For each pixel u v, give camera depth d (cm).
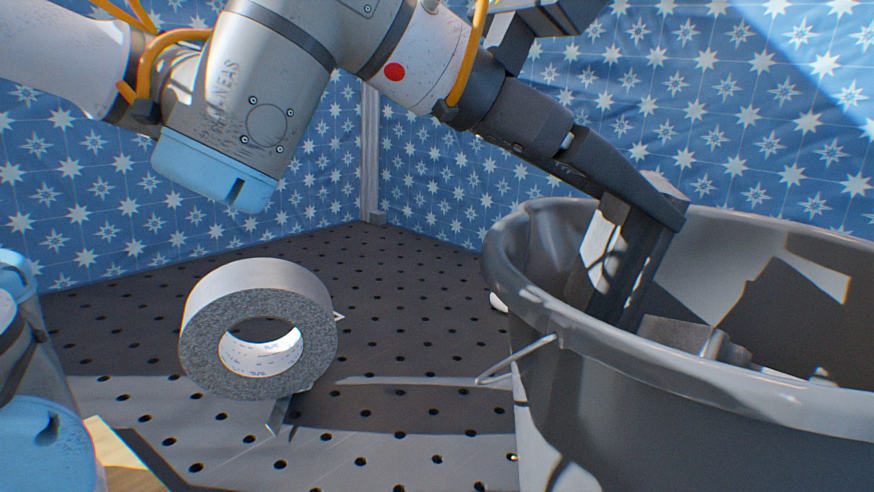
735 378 23.9
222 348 53.9
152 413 56.3
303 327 53.3
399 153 115.9
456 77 31.8
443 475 50.6
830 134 68.5
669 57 78.1
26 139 73.3
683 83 77.7
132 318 74.7
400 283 91.8
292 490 47.8
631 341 26.3
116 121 34.0
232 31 27.2
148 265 90.0
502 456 53.5
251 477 48.9
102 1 36.1
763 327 51.1
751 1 70.6
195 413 56.7
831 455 25.7
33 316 35.2
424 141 110.7
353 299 84.7
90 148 79.2
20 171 73.7
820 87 68.1
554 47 88.7
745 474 27.3
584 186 45.7
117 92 32.2
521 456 42.1
